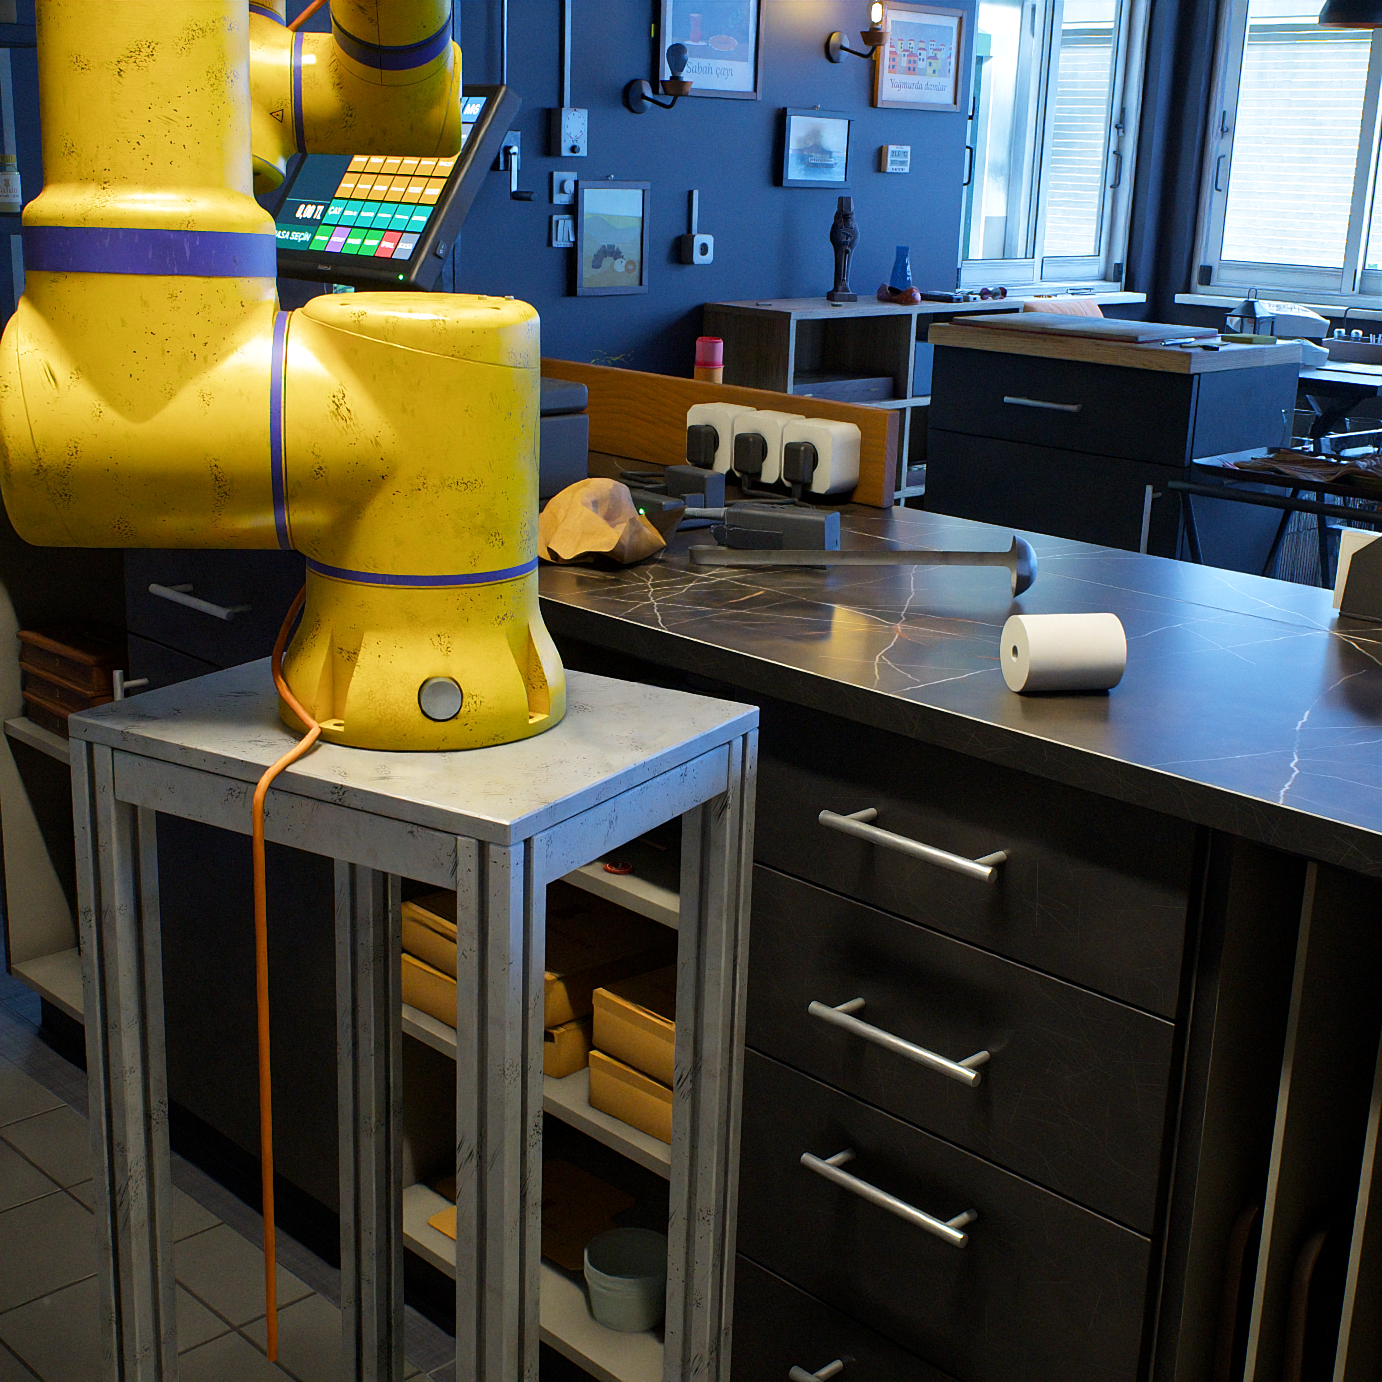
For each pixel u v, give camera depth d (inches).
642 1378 77.07
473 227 192.61
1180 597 73.23
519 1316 49.38
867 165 231.47
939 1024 60.54
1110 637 58.79
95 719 51.53
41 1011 115.69
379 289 91.01
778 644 64.17
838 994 63.51
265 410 47.78
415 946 85.23
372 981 63.00
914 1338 63.64
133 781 51.21
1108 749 53.94
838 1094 64.29
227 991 93.18
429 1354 85.78
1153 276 279.55
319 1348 85.95
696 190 212.12
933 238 243.02
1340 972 54.46
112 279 46.69
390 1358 67.76
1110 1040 55.89
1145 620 69.35
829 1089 64.56
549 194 198.47
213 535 49.47
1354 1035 56.08
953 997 59.93
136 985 53.65
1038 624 58.59
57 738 106.39
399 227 89.77
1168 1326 57.10
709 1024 56.30
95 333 47.01
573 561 75.03
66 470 47.53
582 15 196.53
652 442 99.60
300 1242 94.08
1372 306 260.51
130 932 53.11
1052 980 57.04
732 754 53.92
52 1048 112.99
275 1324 51.38
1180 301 276.94
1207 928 53.83
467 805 45.86
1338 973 54.38
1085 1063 56.68
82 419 47.25
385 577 49.25
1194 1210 55.84
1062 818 55.79
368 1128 64.50
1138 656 64.24
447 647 49.73
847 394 219.54
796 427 89.56
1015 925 57.69
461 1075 47.31
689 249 212.09
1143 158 273.64
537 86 194.45
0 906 133.21
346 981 63.55
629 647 66.89
